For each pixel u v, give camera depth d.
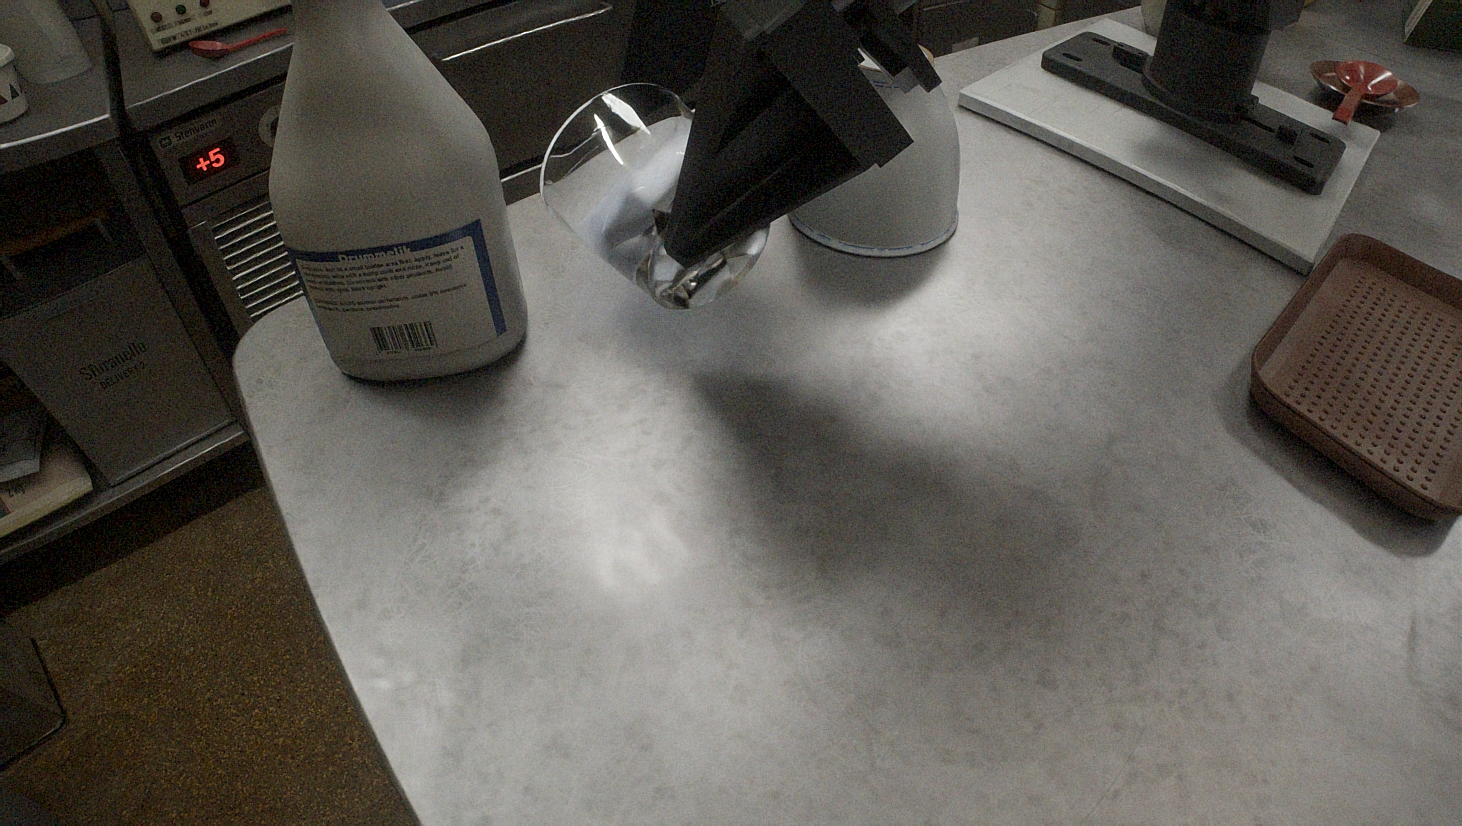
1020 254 0.357
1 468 1.148
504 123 1.342
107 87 0.971
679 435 0.286
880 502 0.265
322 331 0.289
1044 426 0.287
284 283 1.266
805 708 0.217
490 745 0.208
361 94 0.227
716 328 0.324
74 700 1.136
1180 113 0.423
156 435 1.272
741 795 0.200
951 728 0.211
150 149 1.375
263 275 1.225
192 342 1.228
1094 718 0.210
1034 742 0.206
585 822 0.194
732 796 0.200
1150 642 0.225
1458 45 0.581
